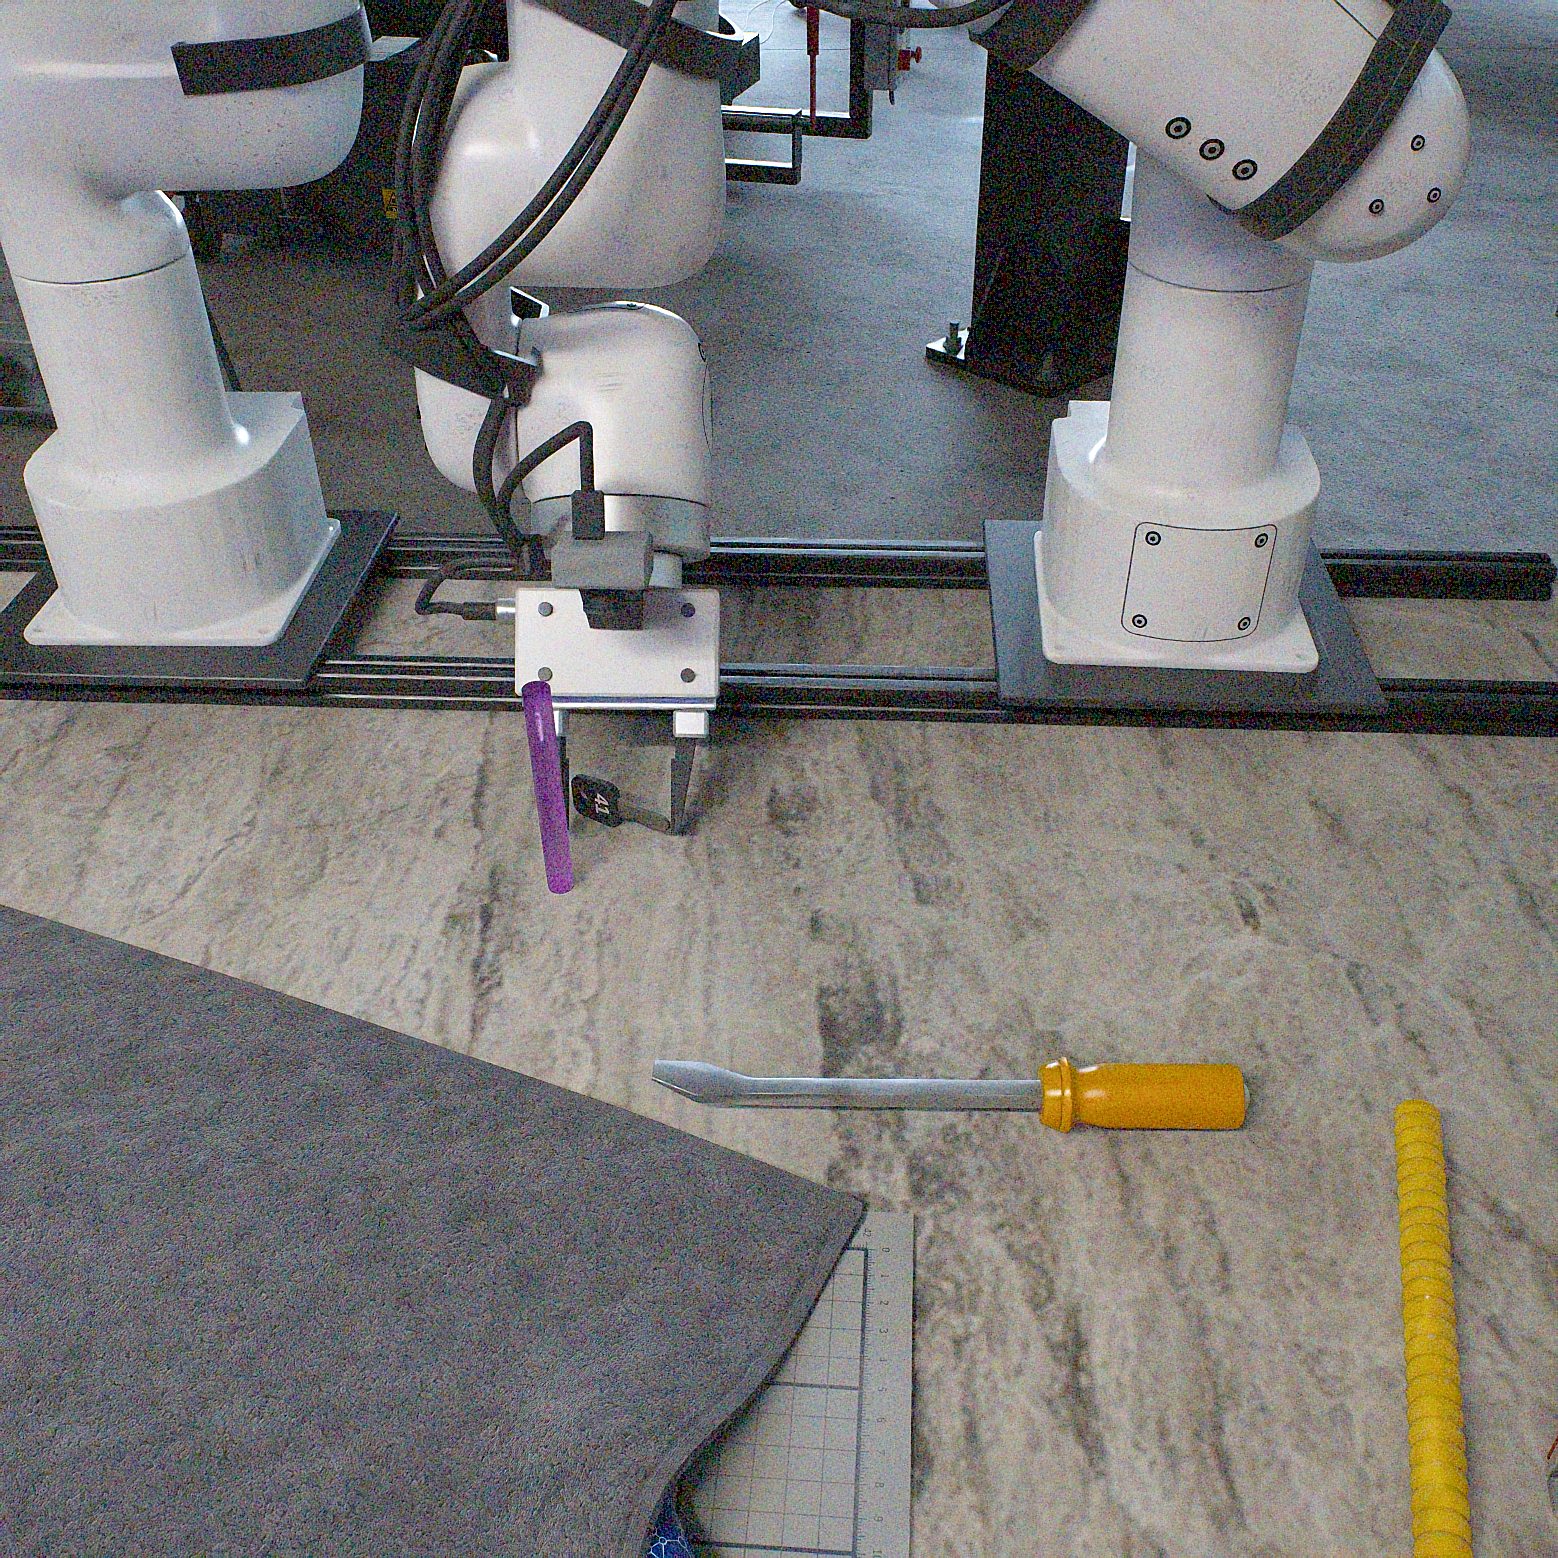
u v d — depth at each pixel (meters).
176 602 0.754
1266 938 0.623
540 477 0.647
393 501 2.519
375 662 0.763
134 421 0.720
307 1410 0.456
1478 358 2.949
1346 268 3.370
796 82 4.831
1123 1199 0.521
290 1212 0.513
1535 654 0.791
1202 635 0.725
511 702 0.756
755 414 2.779
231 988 0.603
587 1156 0.533
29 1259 0.499
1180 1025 0.585
